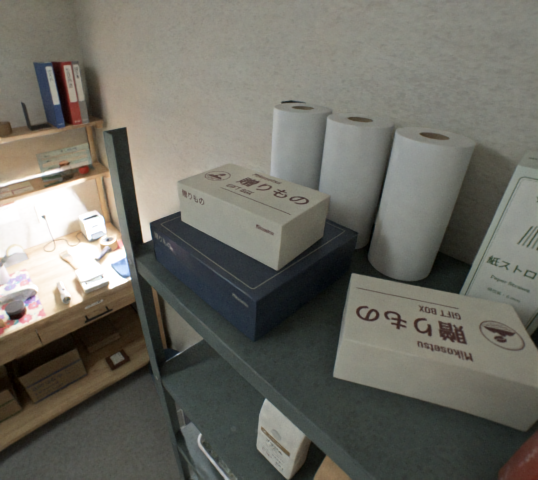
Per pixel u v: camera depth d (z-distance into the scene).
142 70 1.241
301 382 0.362
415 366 0.315
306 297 0.468
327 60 0.650
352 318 0.356
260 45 0.768
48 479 1.536
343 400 0.341
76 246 1.913
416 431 0.308
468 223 0.546
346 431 0.310
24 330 1.354
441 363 0.302
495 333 0.330
